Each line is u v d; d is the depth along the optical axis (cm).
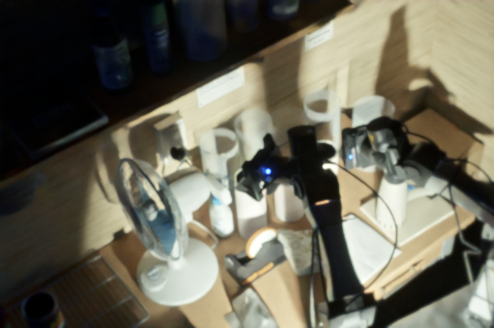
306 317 183.8
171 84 162.7
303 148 146.3
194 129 200.5
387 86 245.4
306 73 216.3
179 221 176.0
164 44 159.3
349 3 180.1
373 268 192.5
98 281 195.4
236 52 169.2
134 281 194.7
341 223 142.4
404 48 239.3
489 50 227.8
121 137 186.0
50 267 196.0
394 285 204.7
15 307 188.6
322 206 142.5
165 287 189.7
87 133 153.2
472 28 229.5
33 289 194.9
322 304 144.1
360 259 194.9
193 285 189.9
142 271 194.4
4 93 158.6
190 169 178.1
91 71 167.6
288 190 196.4
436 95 257.9
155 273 189.6
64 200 186.0
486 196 151.9
